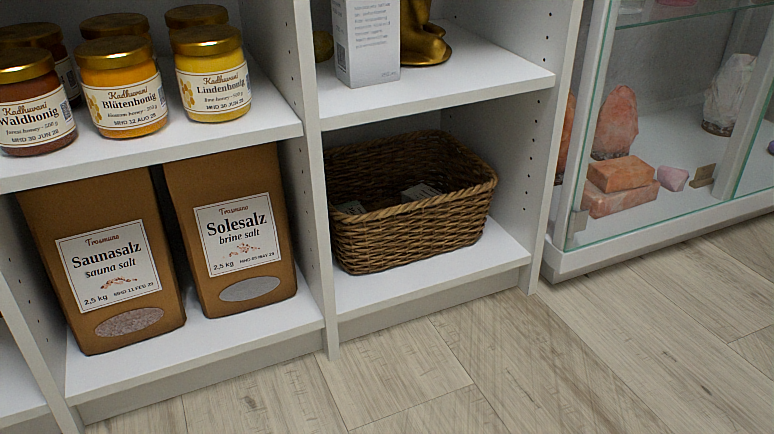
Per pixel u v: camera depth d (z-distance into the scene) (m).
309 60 0.649
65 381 0.770
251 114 0.714
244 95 0.692
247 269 0.838
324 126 0.708
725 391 0.849
